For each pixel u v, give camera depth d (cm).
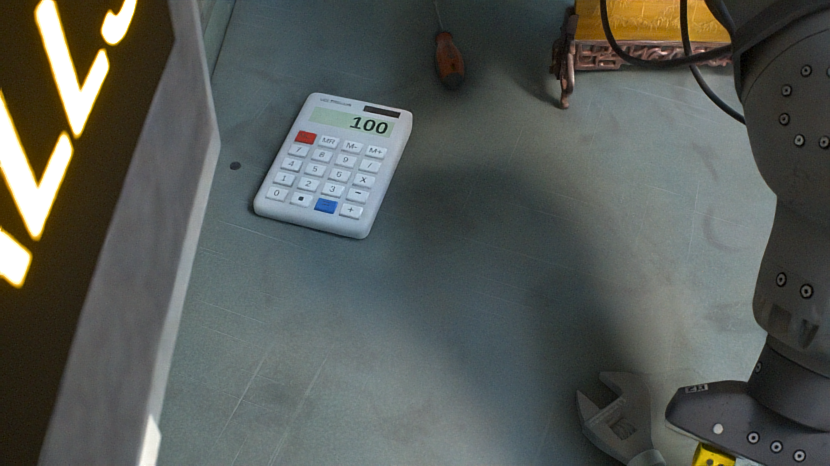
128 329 26.5
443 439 54.3
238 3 87.0
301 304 61.1
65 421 21.0
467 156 72.2
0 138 16.8
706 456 44.3
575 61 76.2
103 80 23.1
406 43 82.9
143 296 28.2
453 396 56.5
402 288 62.5
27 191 18.3
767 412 42.4
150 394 29.6
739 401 43.0
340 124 71.6
